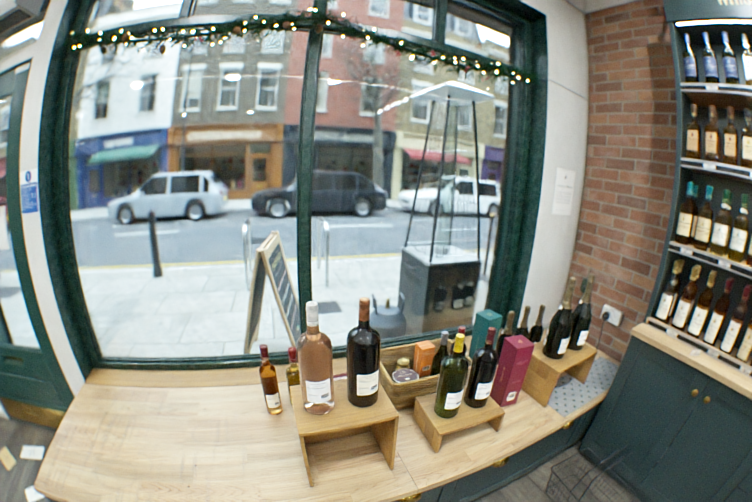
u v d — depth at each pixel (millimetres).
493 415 1047
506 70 1509
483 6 1361
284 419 1091
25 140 556
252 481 764
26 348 712
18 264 651
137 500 511
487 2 1344
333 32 1150
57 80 616
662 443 874
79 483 425
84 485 432
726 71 611
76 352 894
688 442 750
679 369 884
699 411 742
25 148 567
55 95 638
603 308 1665
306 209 1321
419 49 1215
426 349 1372
